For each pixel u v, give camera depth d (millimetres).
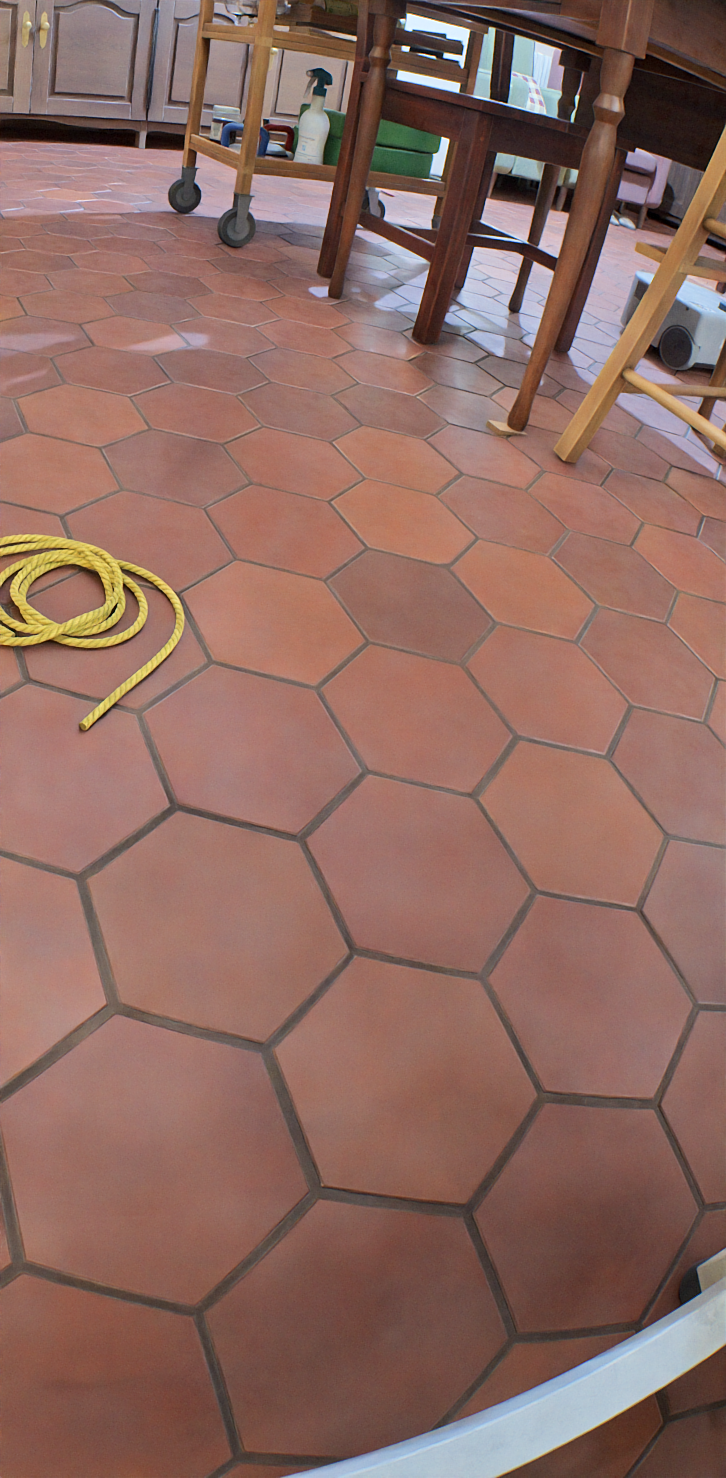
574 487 977
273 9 1544
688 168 3617
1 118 3060
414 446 1043
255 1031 408
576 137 1199
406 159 1836
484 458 1029
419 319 1394
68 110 3059
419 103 1302
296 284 1648
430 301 1356
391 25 1262
